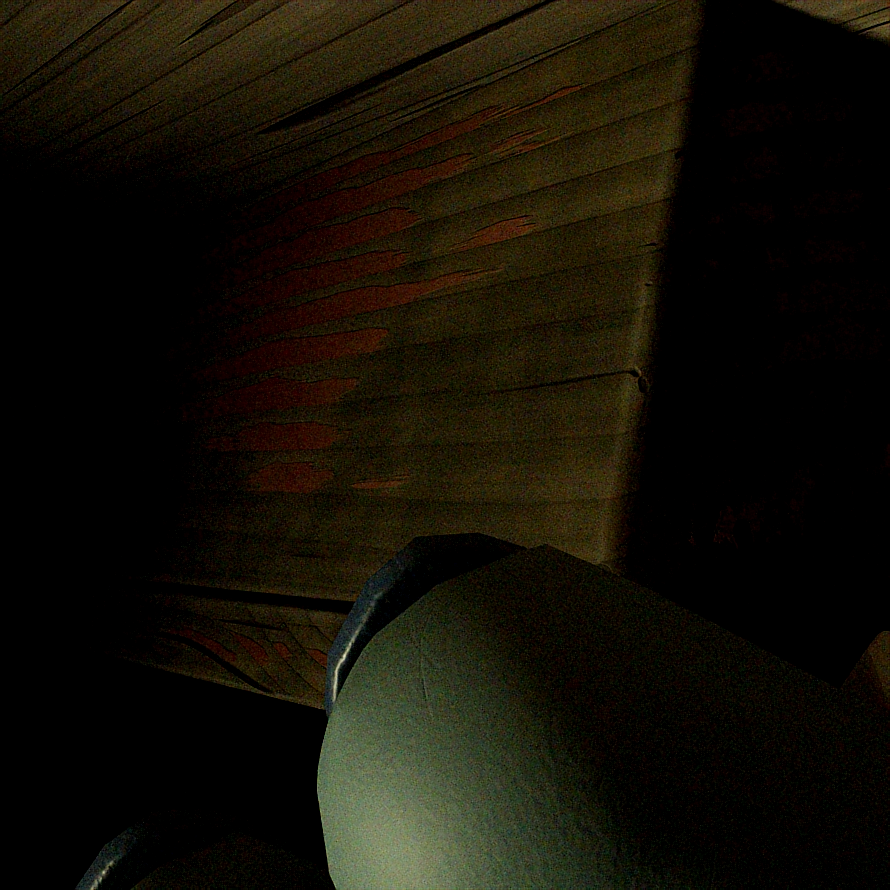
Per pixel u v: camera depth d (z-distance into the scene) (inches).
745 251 8.02
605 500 7.65
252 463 11.71
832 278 8.31
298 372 11.34
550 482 8.11
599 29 8.81
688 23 7.98
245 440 11.94
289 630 10.28
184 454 13.05
